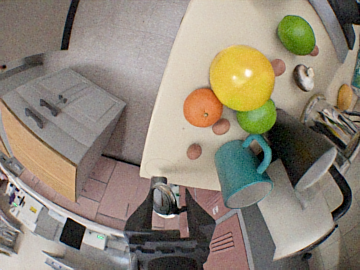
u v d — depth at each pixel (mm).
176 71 154
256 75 88
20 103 343
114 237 904
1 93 304
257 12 97
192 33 125
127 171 1324
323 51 100
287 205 146
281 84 155
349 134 78
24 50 283
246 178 147
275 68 126
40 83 520
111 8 595
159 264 85
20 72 464
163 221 1013
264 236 248
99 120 761
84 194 915
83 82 877
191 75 157
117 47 811
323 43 90
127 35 761
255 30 114
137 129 1267
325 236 64
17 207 425
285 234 123
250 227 271
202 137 214
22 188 615
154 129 205
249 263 188
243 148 193
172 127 203
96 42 757
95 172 1148
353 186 115
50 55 713
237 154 185
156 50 852
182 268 81
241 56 89
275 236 145
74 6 467
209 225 116
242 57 89
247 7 95
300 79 123
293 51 99
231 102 116
